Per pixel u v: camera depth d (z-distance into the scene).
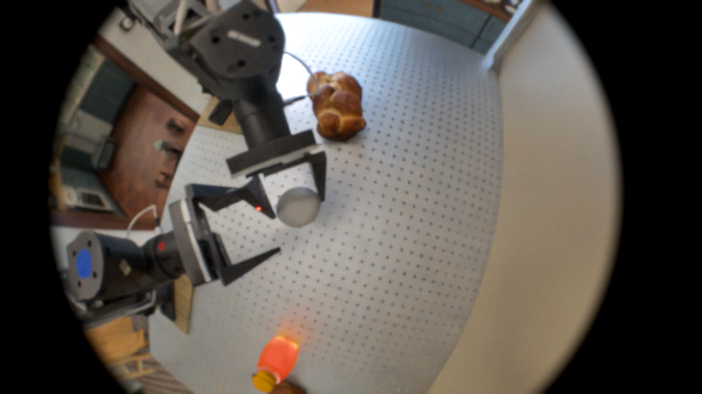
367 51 0.471
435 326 0.330
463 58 0.447
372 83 0.446
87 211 0.833
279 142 0.175
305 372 0.332
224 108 0.451
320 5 1.735
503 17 0.479
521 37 0.271
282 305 0.369
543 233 0.207
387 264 0.368
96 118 1.349
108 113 1.546
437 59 0.450
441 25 0.748
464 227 0.364
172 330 0.369
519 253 0.253
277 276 0.381
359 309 0.355
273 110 0.172
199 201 0.184
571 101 0.153
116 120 1.768
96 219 0.610
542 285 0.172
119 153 1.669
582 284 0.099
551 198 0.204
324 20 0.520
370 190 0.398
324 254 0.382
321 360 0.337
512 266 0.260
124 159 1.621
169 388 1.015
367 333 0.343
